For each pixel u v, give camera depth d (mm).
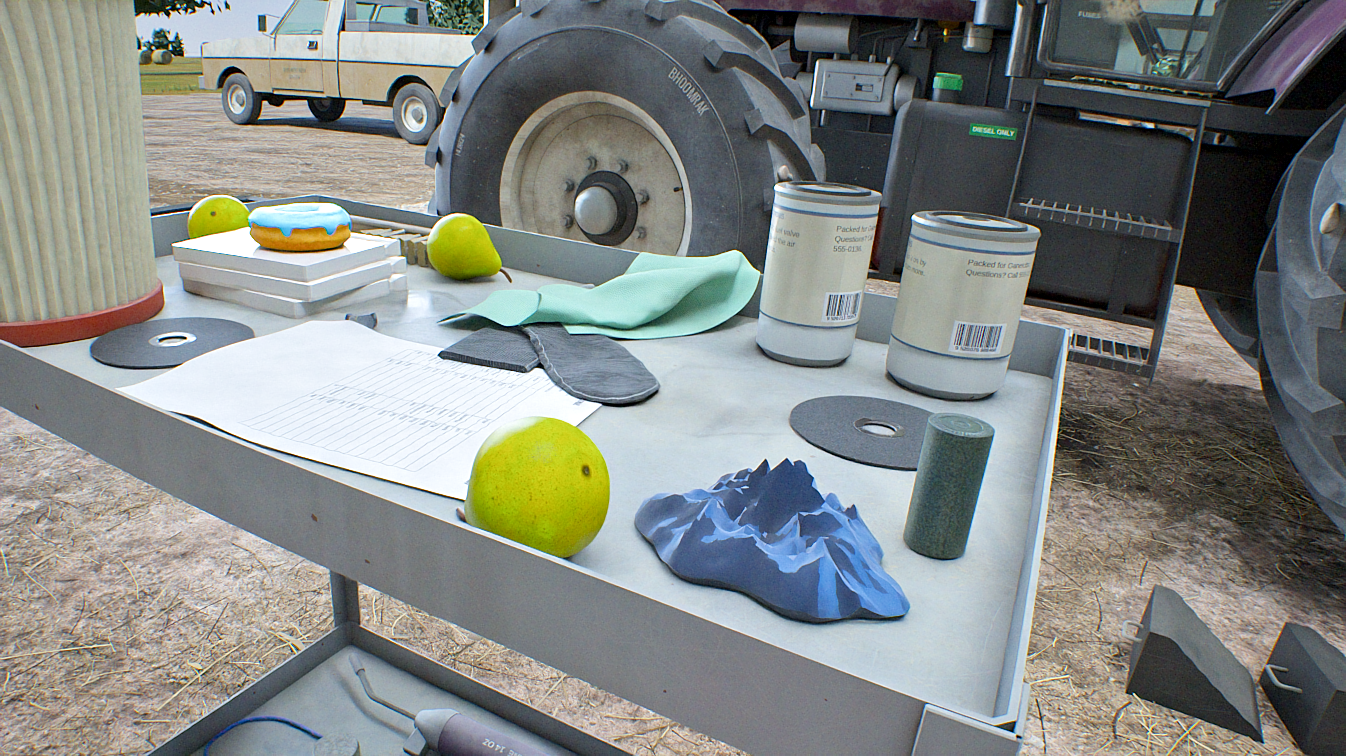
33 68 553
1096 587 1906
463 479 461
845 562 369
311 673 1267
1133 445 2753
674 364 680
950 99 2210
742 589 377
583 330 711
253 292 733
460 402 566
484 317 766
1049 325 708
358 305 772
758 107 2041
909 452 538
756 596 372
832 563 363
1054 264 2164
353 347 653
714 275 773
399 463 474
